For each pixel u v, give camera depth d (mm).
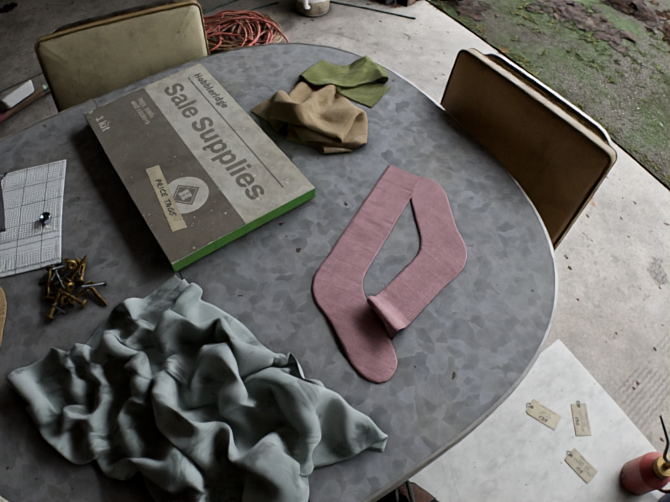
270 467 581
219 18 2342
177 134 927
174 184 858
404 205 883
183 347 720
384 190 901
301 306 771
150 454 627
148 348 714
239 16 2347
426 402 694
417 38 2489
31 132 970
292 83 1065
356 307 767
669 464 803
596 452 949
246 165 887
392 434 667
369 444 645
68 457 616
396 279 800
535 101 918
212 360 663
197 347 723
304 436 622
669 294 1691
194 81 1017
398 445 659
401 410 686
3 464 611
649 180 2007
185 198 842
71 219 848
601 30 2667
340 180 914
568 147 893
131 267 798
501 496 903
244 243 831
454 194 906
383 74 1066
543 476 924
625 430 974
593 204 1910
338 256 820
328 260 815
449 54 2422
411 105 1038
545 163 945
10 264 788
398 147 967
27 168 910
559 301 1664
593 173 876
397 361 727
